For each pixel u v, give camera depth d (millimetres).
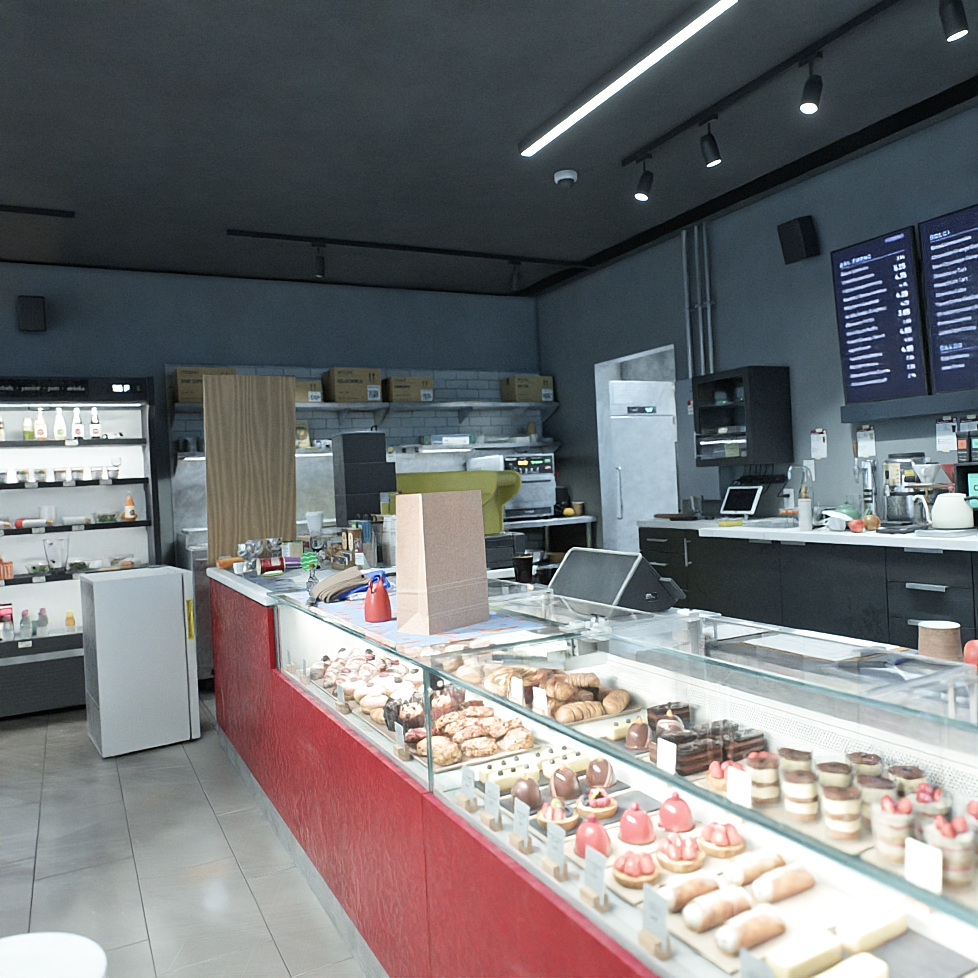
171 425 5663
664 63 3117
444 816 1550
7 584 4731
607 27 2845
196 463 5747
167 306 5682
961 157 3719
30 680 4608
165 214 4500
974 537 3055
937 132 3814
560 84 3242
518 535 3383
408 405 6187
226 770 3647
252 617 3129
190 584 4107
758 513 4919
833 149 4063
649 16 2790
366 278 6112
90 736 4166
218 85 3109
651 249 5682
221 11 2633
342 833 2173
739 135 3831
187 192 4190
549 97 3348
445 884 1562
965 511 3139
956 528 3133
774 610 3859
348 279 6114
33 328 5173
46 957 1143
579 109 3356
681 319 5443
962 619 3044
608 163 4093
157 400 5640
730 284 5032
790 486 4691
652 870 1240
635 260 5844
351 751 2065
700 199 4713
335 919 2292
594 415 6389
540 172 4167
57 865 2782
